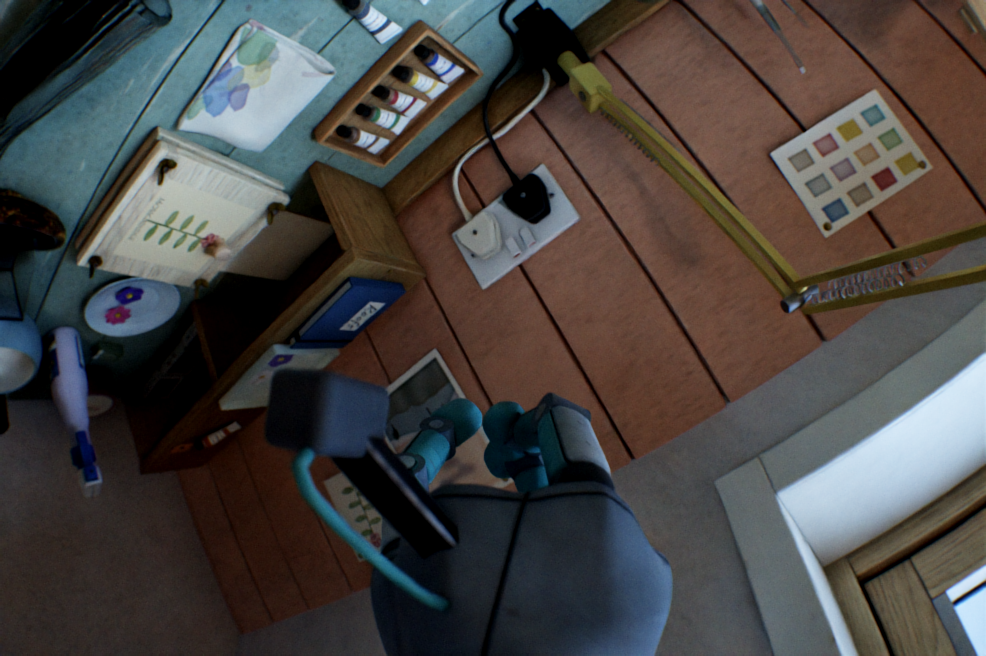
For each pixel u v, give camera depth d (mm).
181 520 920
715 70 538
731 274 526
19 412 730
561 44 542
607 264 589
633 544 131
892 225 447
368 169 664
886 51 444
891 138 444
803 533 437
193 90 418
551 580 119
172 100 413
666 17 565
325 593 760
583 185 609
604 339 586
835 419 405
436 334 688
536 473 225
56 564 651
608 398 580
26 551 616
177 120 437
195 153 469
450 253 685
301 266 777
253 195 542
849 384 425
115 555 757
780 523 380
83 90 344
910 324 410
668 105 563
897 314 428
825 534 440
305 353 656
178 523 910
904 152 438
